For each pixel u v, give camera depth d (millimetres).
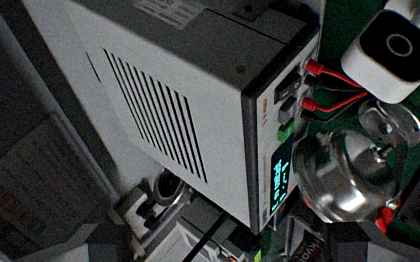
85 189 845
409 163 466
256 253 1074
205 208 1095
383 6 347
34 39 639
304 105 373
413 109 400
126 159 1003
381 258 103
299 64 329
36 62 663
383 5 347
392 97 284
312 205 383
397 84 271
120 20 361
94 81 788
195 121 391
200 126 391
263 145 357
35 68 667
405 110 401
